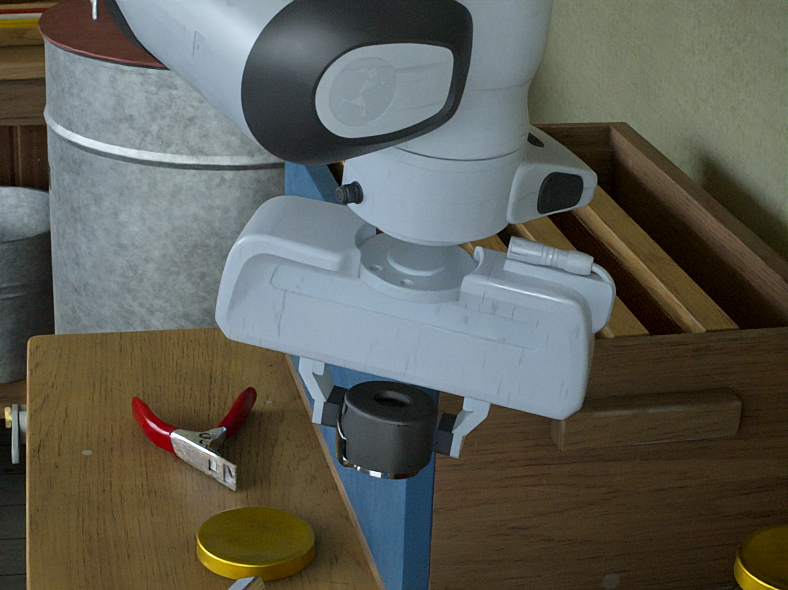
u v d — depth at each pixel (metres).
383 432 0.904
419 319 0.891
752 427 1.093
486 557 1.088
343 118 0.743
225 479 1.277
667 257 1.188
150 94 1.795
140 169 1.833
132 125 1.817
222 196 1.830
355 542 1.209
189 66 0.774
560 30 1.897
